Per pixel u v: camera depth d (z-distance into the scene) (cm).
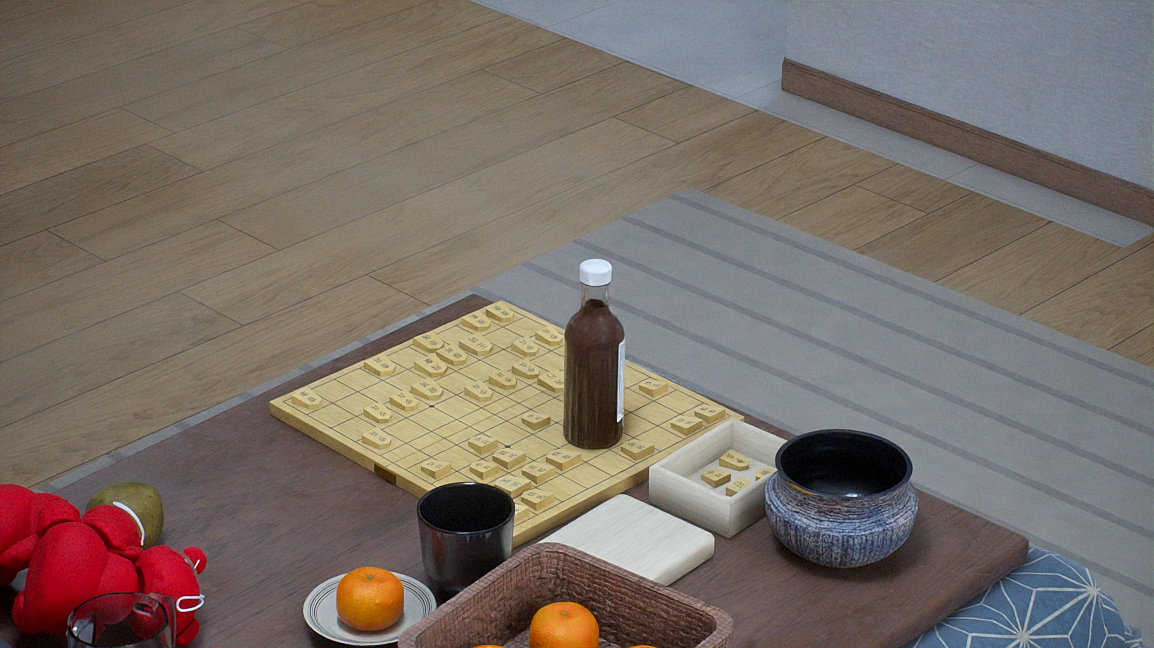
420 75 463.6
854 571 253.2
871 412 361.4
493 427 273.1
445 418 274.7
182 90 456.5
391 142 438.5
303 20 485.5
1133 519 338.2
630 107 452.4
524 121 446.7
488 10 491.0
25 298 388.5
